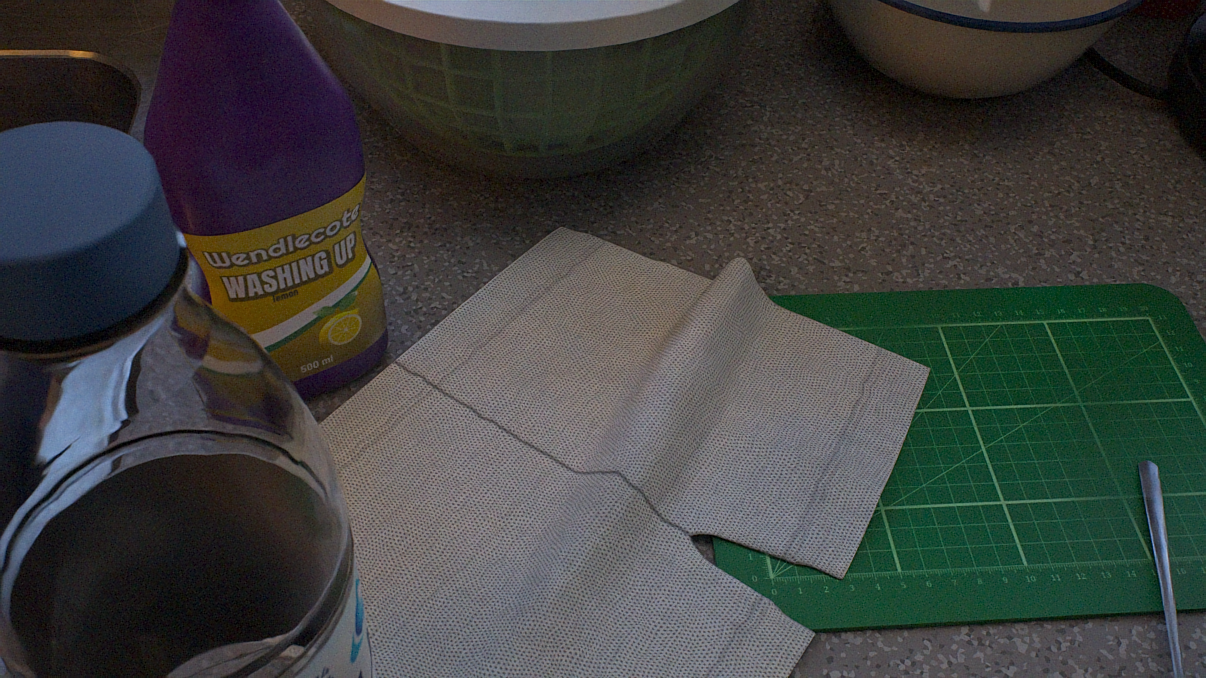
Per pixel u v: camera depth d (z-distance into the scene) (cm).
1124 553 49.1
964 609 47.2
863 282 59.6
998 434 53.0
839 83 70.6
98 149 23.7
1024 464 52.0
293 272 48.4
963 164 65.9
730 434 52.0
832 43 73.3
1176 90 68.3
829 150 66.4
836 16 68.7
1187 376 55.6
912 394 54.1
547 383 54.4
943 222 62.7
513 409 53.3
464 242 60.8
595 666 45.2
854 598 47.4
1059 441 52.9
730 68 71.3
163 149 43.2
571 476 50.9
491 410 53.3
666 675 45.0
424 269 59.4
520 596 46.6
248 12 41.0
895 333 56.9
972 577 48.1
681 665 45.3
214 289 48.1
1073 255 61.3
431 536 48.8
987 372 55.5
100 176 23.1
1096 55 71.1
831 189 64.2
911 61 65.4
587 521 47.7
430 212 62.2
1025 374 55.4
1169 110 69.7
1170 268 60.8
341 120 45.3
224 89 42.1
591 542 47.2
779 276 59.7
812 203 63.4
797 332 56.5
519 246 60.7
